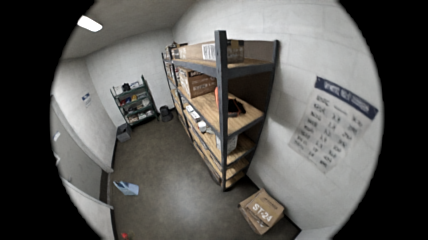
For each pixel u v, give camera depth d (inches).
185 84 46.11
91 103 60.20
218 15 32.25
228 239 34.02
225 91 19.13
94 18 14.25
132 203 46.34
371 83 5.46
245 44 29.08
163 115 119.10
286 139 30.02
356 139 10.29
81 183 25.43
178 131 108.32
